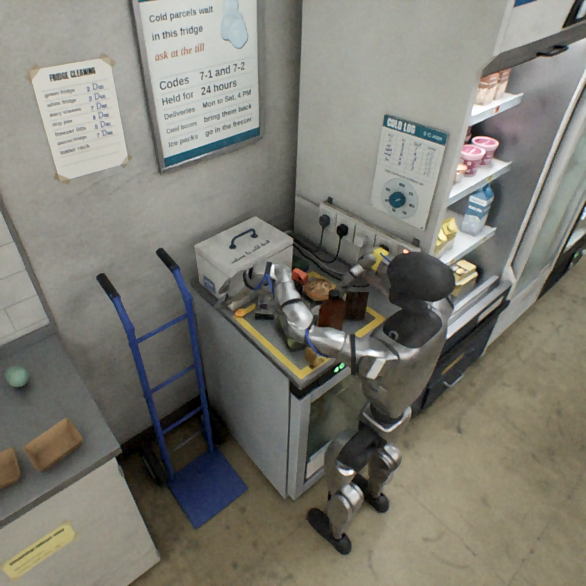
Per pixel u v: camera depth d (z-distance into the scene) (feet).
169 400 6.634
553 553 5.376
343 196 5.184
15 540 3.436
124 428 6.297
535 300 8.527
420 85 3.864
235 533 5.701
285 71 5.029
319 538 5.599
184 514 5.923
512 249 6.391
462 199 6.719
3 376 4.313
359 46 4.203
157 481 5.950
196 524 5.795
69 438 3.740
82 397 4.074
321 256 5.719
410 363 3.332
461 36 3.411
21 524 3.390
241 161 5.258
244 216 5.736
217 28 4.245
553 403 6.945
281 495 5.940
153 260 5.150
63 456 3.554
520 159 5.788
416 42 3.730
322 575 5.261
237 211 5.613
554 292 8.981
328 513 5.145
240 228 5.275
